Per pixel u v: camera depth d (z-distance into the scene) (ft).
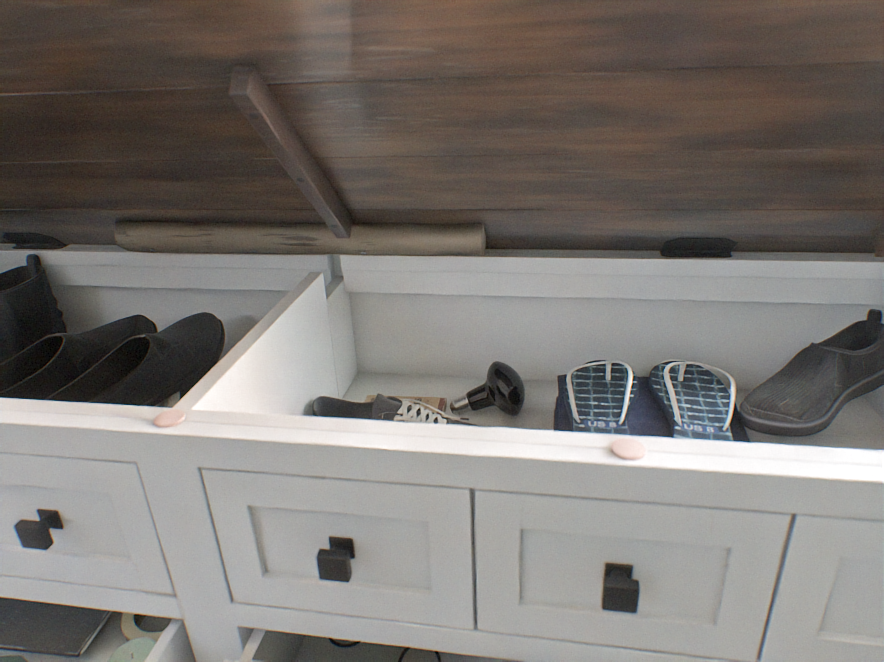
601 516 1.591
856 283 2.715
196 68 1.871
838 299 2.756
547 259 2.886
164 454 1.755
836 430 2.742
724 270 2.769
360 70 1.820
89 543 2.003
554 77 1.782
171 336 2.874
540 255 2.912
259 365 2.251
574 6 1.528
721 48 1.623
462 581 1.767
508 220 2.684
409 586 1.839
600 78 1.771
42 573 2.078
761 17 1.515
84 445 1.794
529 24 1.596
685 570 1.641
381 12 1.597
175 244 3.002
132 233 3.009
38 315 3.262
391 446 1.618
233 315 3.403
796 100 1.794
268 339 2.316
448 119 2.017
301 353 2.630
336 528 1.792
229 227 2.933
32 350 2.812
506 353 3.216
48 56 1.872
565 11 1.546
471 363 3.275
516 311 3.109
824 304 2.837
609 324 3.054
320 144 2.221
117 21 1.705
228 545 1.869
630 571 1.661
